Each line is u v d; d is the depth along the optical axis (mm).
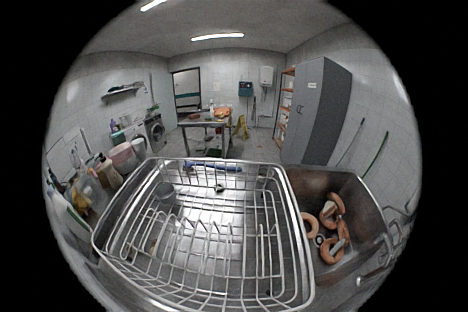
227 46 2120
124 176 401
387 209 269
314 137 1143
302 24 547
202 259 205
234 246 236
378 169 458
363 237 258
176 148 2490
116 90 1054
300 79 1154
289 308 55
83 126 665
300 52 1435
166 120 3171
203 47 2070
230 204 338
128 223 241
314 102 967
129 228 227
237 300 116
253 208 326
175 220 259
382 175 401
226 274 179
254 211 318
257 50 2192
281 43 1530
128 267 135
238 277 160
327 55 761
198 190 379
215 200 349
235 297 133
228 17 750
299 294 115
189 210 314
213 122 1369
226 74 2779
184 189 379
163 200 275
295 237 242
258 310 102
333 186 525
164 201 279
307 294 106
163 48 1531
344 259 278
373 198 273
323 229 470
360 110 612
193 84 4247
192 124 1384
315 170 473
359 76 421
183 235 249
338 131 1026
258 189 353
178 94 4516
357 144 753
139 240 210
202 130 3436
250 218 299
